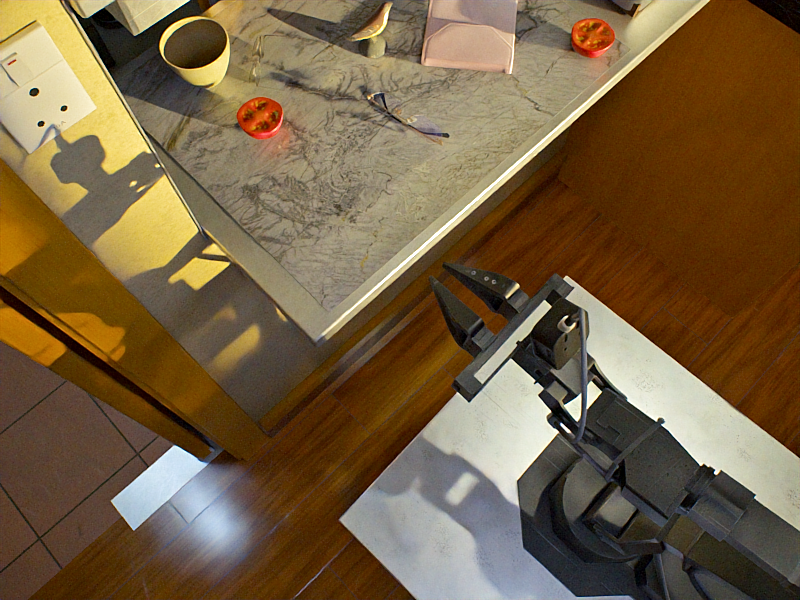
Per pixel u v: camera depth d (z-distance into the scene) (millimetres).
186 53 1056
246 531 1742
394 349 1928
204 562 1714
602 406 648
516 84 1062
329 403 1869
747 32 1319
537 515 892
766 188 1545
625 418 636
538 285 2003
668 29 1107
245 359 1393
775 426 1841
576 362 639
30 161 682
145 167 806
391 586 1691
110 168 766
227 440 1593
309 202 982
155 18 686
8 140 647
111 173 773
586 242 2056
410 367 1908
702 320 1959
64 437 1835
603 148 1879
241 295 1194
